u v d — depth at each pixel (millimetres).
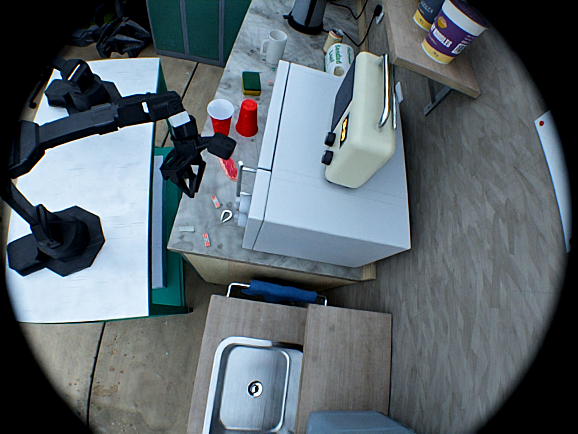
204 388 665
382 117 388
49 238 547
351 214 523
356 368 544
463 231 447
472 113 462
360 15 1224
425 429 412
